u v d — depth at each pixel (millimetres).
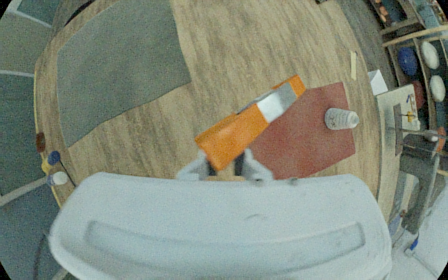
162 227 61
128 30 358
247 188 82
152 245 54
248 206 72
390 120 434
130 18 352
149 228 59
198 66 389
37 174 829
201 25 372
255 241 56
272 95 138
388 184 480
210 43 381
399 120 367
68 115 383
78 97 378
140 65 379
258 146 422
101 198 69
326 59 395
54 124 384
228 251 55
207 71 392
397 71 1045
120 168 418
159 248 54
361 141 437
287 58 393
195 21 369
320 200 71
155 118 403
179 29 371
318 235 57
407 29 637
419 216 270
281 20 375
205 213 69
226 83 399
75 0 845
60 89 365
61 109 377
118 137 405
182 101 401
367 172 457
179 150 417
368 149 444
